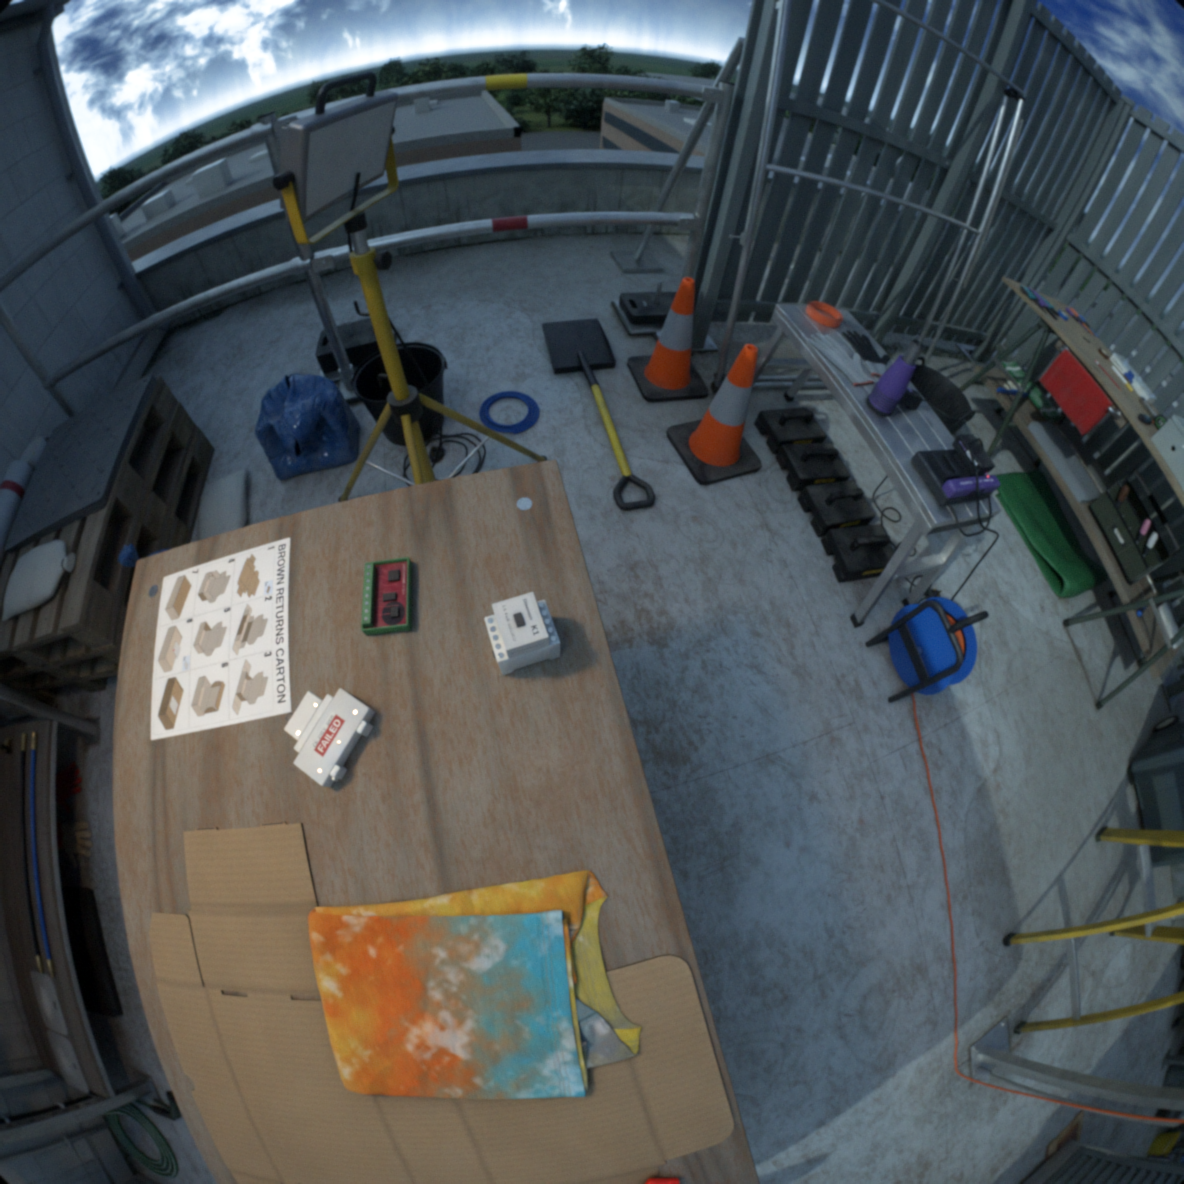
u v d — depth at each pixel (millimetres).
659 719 1228
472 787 393
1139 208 782
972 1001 837
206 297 1101
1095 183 940
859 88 916
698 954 960
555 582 487
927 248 1509
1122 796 1114
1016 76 648
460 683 434
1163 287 890
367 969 299
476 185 2049
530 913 336
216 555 474
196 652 419
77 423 1029
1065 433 1583
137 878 300
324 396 1358
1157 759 998
